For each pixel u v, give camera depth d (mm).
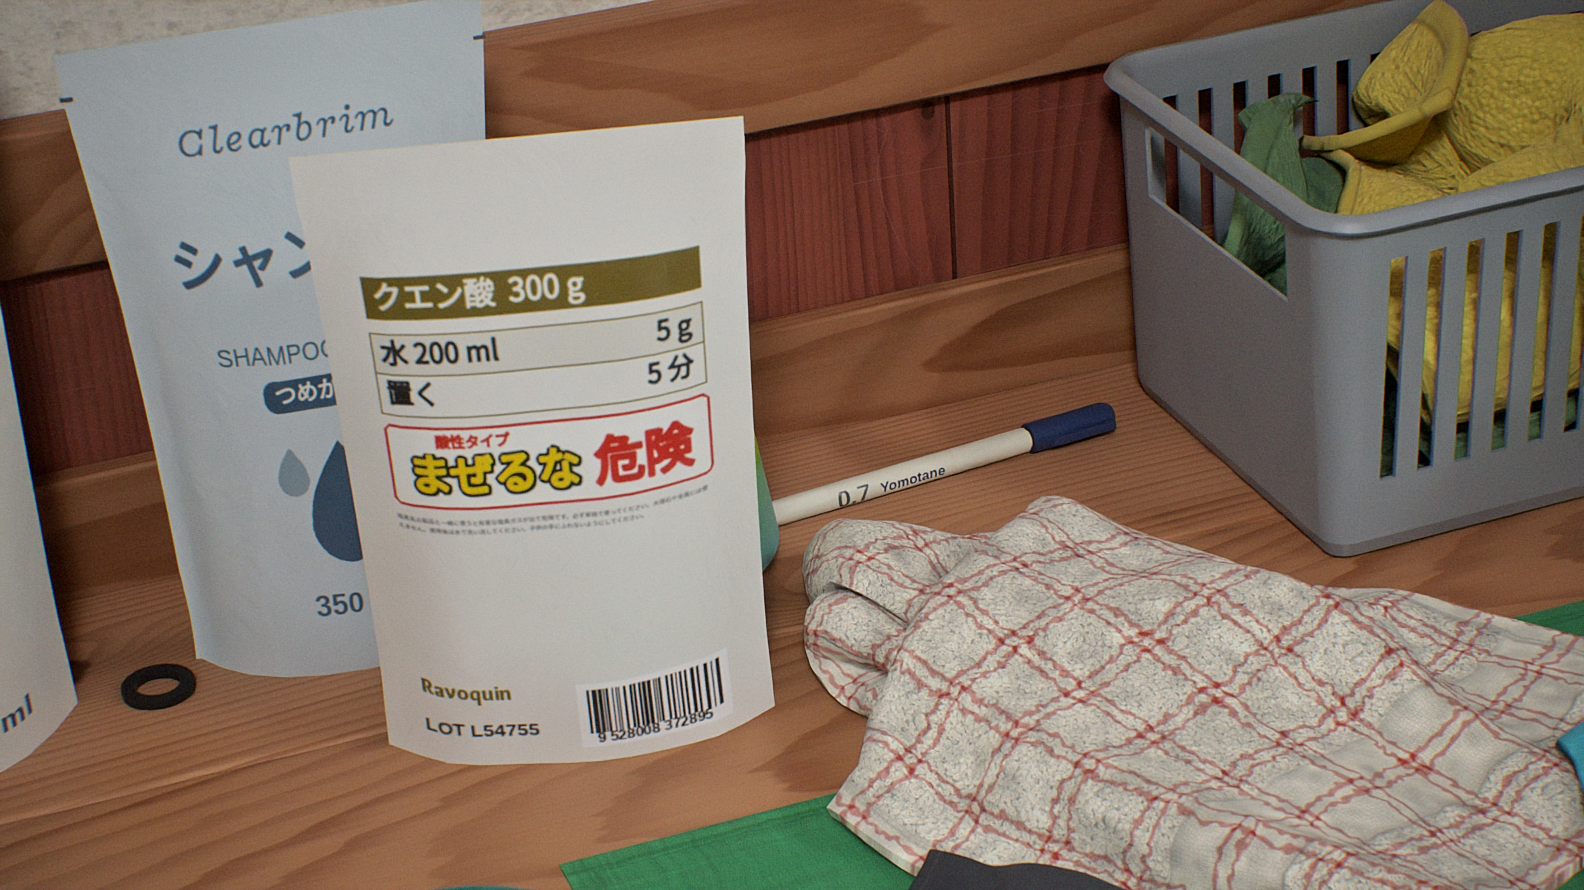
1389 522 1067
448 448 945
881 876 929
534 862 948
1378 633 967
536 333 933
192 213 984
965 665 960
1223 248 1145
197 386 1004
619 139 922
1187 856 891
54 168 1039
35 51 1039
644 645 974
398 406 943
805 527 1117
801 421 1176
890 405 1187
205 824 977
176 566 1115
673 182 927
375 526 969
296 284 993
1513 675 990
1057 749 928
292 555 1026
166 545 1110
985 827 931
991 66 1141
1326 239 1012
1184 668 957
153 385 1014
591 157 923
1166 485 1127
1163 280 1137
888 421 1183
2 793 1000
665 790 977
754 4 1099
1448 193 1111
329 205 923
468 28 991
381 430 949
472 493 949
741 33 1102
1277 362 1066
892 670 965
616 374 939
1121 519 1107
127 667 1063
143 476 1096
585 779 986
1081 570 1003
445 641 973
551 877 941
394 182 921
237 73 976
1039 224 1188
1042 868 906
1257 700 954
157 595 1104
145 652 1071
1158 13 1155
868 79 1126
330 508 1019
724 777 982
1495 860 903
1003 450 1145
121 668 1063
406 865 951
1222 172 1066
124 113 973
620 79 1094
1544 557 1066
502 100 1082
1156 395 1173
